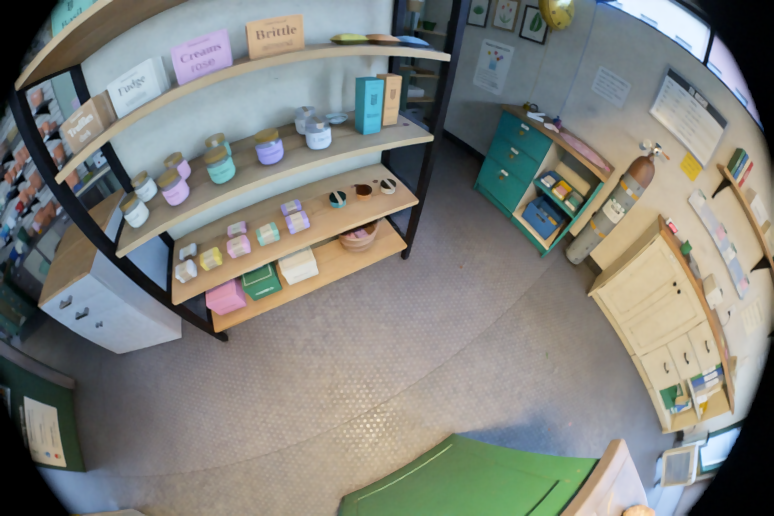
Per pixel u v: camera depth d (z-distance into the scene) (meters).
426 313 1.269
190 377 0.884
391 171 1.193
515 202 1.615
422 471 0.629
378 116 0.713
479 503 0.285
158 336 0.893
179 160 0.521
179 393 0.808
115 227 0.613
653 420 0.553
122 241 0.404
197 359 0.958
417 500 0.430
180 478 0.485
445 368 1.079
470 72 1.870
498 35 1.338
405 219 1.705
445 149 2.465
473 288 1.382
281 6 0.421
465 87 2.038
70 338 0.625
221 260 0.769
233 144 0.708
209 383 0.894
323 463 0.750
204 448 0.661
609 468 0.120
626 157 0.923
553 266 1.532
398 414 0.930
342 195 0.990
